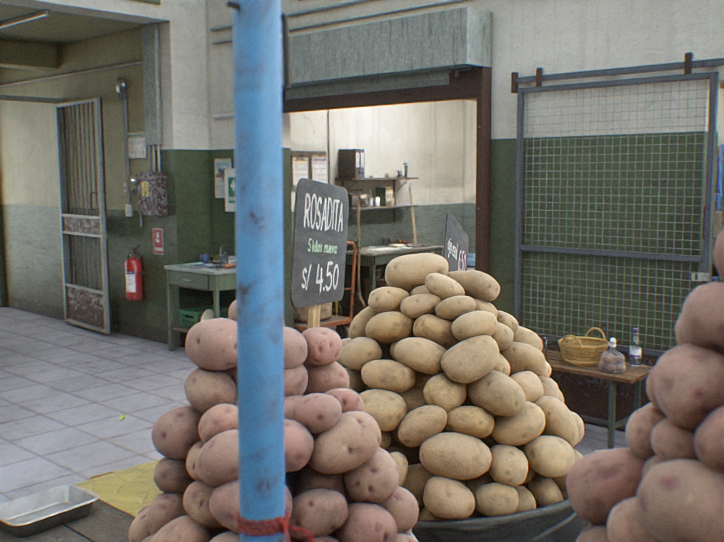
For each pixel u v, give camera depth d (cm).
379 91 629.3
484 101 566.5
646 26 494.5
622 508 75.4
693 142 481.9
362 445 108.0
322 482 111.3
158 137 766.8
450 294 156.3
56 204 918.3
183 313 760.7
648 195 502.9
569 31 528.4
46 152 923.3
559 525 147.2
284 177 739.7
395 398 148.2
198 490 108.9
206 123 783.7
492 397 143.8
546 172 541.8
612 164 516.8
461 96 579.1
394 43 588.6
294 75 660.3
